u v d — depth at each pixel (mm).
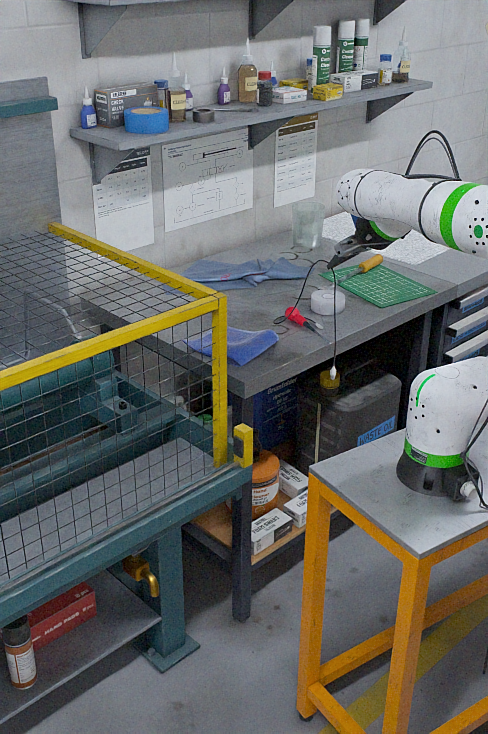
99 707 2205
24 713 2187
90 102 2217
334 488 1754
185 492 1861
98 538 1720
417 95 3266
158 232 2591
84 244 2127
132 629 2219
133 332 1659
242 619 2454
